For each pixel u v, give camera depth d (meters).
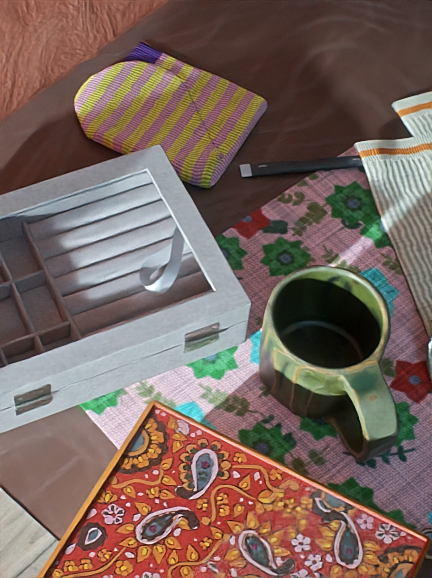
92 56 1.100
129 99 1.068
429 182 1.043
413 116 1.083
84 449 0.894
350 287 0.916
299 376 0.878
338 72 1.111
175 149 1.032
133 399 0.918
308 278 0.914
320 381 0.873
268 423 0.915
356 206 1.029
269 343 0.887
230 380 0.932
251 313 0.965
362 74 1.112
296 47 1.124
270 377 0.913
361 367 0.866
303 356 0.940
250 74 1.102
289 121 1.075
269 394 0.928
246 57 1.112
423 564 0.864
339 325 0.954
